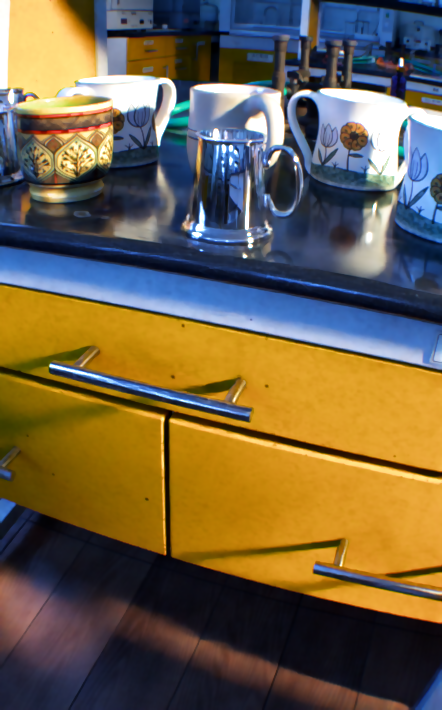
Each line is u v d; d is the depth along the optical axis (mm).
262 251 432
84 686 924
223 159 418
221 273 423
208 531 585
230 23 4780
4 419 607
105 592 1109
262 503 543
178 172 619
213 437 523
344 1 2767
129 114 604
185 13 4480
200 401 455
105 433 565
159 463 560
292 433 494
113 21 3551
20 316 531
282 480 522
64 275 490
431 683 450
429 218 469
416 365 432
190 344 485
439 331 407
